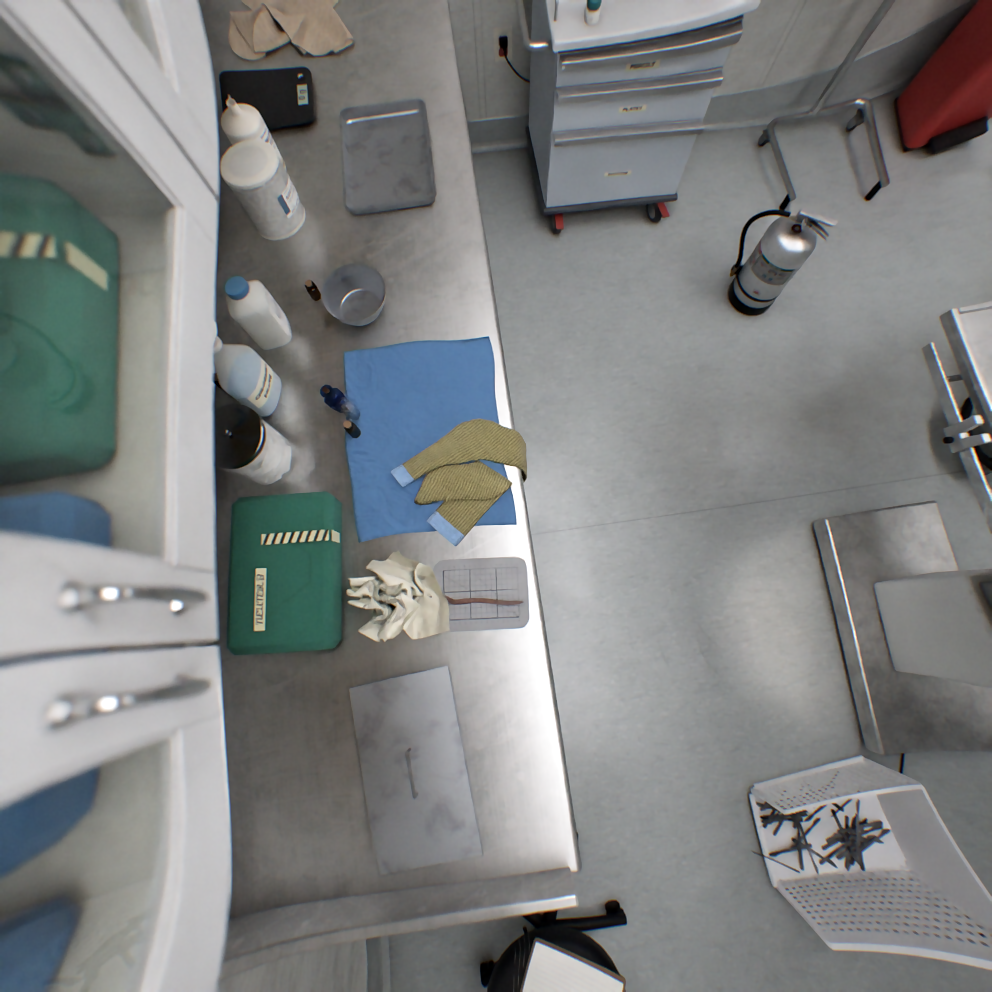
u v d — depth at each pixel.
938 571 1.756
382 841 0.836
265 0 1.294
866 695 1.675
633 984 1.595
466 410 1.050
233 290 0.926
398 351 1.080
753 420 2.002
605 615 1.848
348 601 0.926
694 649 1.819
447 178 1.176
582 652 1.821
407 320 1.097
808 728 1.753
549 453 1.983
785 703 1.774
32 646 0.261
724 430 1.995
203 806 0.374
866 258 2.161
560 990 1.170
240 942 0.786
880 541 1.783
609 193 2.002
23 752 0.256
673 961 1.607
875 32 2.136
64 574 0.283
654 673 1.803
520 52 1.901
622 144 1.777
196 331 0.464
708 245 2.177
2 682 0.249
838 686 1.782
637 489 1.948
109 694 0.303
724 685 1.791
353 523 1.002
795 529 1.907
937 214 2.199
